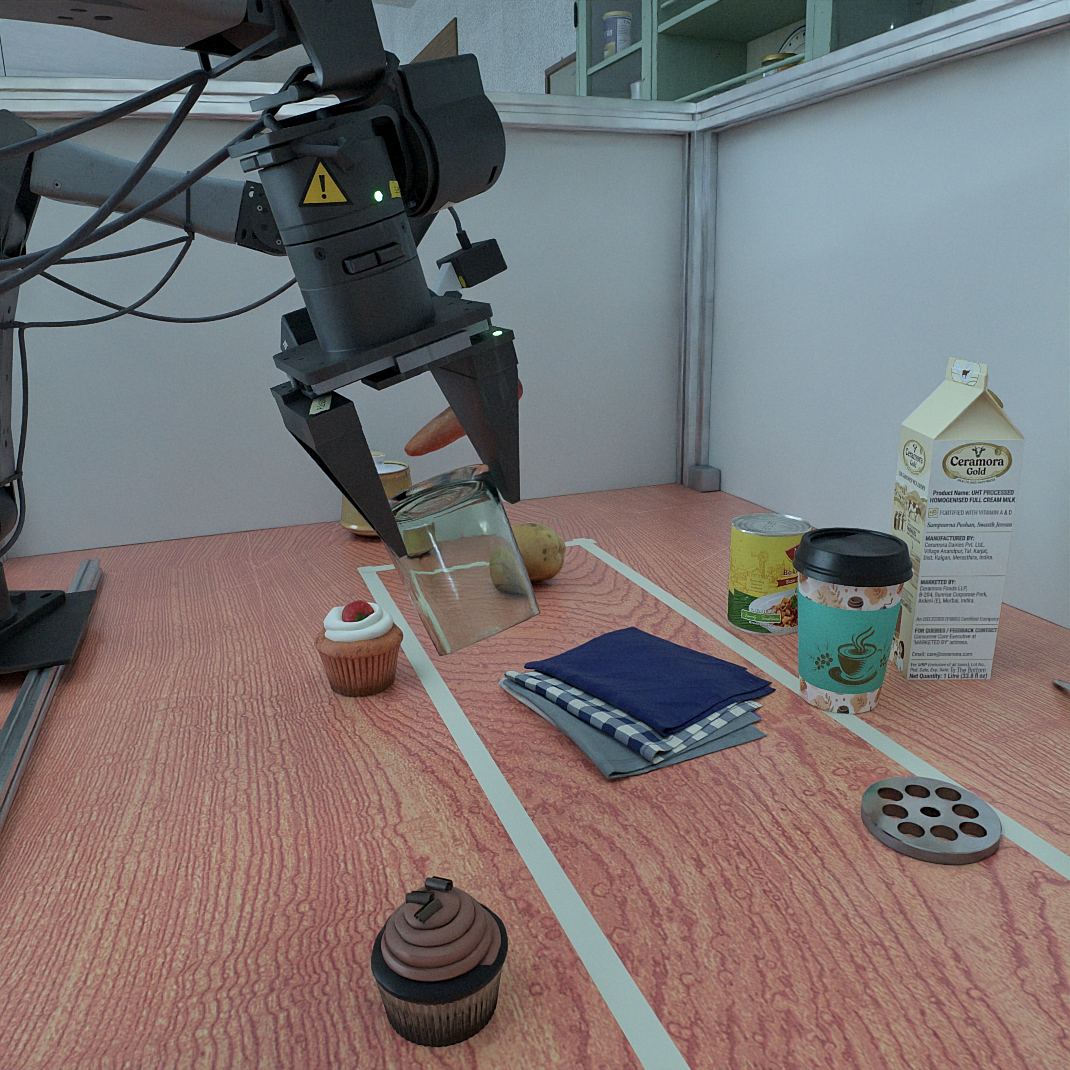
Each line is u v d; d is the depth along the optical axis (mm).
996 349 839
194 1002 400
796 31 1988
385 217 393
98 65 7230
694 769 589
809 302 1103
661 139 1260
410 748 626
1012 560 852
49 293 1040
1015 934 428
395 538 441
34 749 632
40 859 506
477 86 436
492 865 496
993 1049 362
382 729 654
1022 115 776
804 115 1064
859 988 399
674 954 425
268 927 449
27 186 728
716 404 1347
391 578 993
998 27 743
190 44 362
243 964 424
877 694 660
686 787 568
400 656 783
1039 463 809
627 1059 366
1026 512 829
